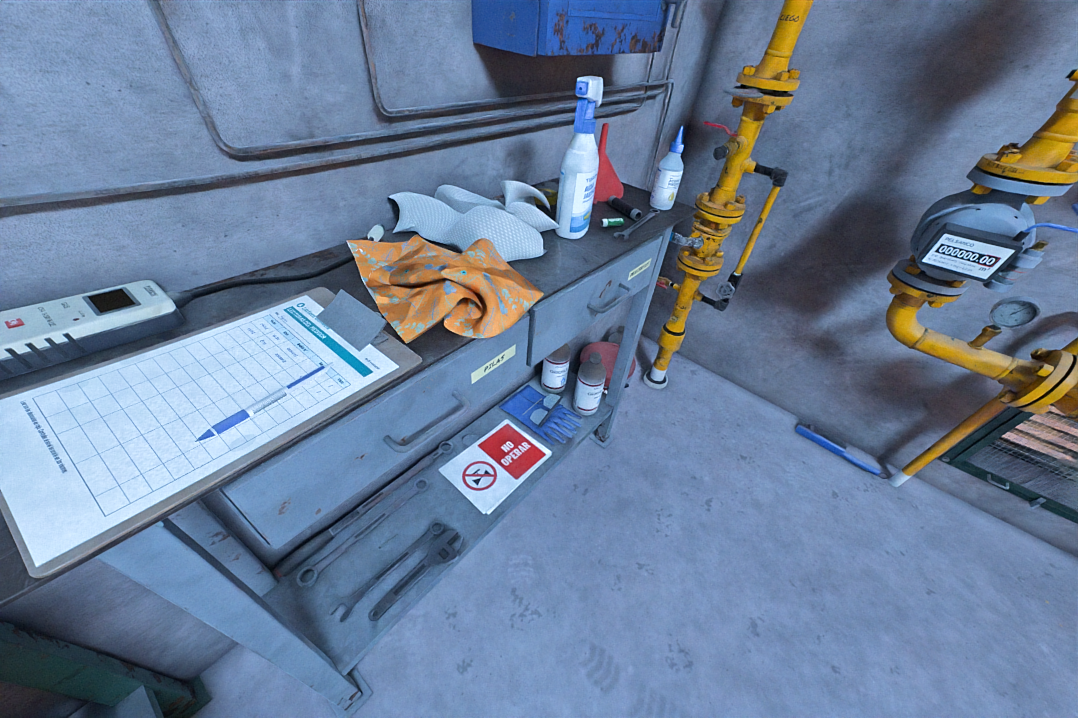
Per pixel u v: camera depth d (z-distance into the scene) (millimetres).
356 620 860
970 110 1054
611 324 1833
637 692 981
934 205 1010
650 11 762
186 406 407
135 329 466
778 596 1177
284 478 448
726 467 1496
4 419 380
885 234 1257
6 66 387
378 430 529
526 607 1092
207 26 460
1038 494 1340
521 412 1317
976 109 1049
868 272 1328
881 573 1259
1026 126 1019
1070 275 1087
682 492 1401
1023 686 1090
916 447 1492
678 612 1119
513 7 618
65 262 465
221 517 769
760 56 1245
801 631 1116
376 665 970
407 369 476
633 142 1232
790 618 1137
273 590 887
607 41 713
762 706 988
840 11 1109
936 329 1293
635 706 961
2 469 346
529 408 1333
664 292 1844
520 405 1339
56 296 472
